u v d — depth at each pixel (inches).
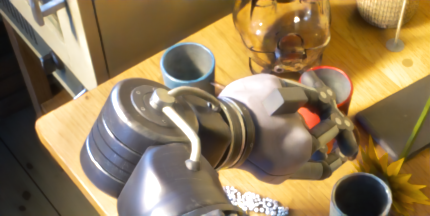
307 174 28.78
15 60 68.84
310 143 26.72
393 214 32.70
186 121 23.06
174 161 21.58
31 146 71.70
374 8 36.93
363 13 37.82
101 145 22.61
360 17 38.48
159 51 41.04
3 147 71.56
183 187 21.12
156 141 21.99
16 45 57.19
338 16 38.47
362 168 31.59
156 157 21.55
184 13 40.24
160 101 22.37
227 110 24.99
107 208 32.47
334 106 29.11
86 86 41.44
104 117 22.44
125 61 39.88
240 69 36.55
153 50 40.68
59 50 41.90
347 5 38.88
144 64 36.54
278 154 26.27
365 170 30.89
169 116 22.47
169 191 21.03
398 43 37.58
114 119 22.06
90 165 23.08
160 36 40.28
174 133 22.37
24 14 43.76
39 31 43.13
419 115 34.89
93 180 23.17
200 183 21.39
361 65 36.88
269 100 25.90
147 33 39.49
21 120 73.19
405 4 35.34
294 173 28.31
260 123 25.80
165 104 22.44
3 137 72.13
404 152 32.07
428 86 35.77
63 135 34.32
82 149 23.54
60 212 68.19
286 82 27.97
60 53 42.07
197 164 21.60
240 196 32.73
